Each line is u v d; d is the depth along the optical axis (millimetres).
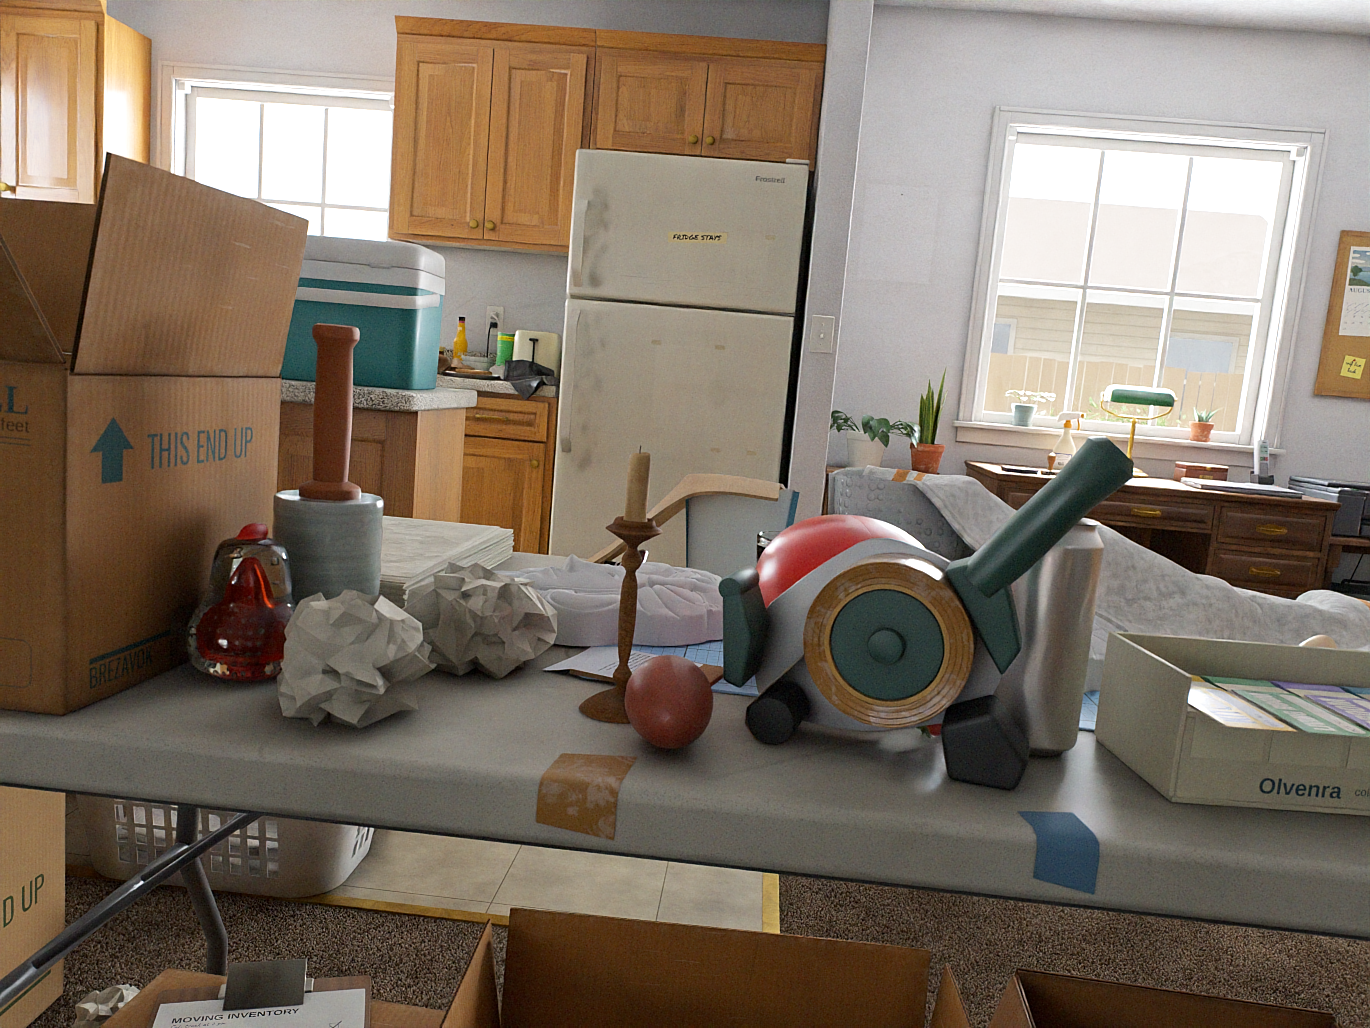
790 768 694
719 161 3415
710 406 3519
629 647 771
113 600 709
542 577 1002
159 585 758
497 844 2196
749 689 854
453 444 2401
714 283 3466
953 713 714
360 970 1715
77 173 4032
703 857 640
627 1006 1258
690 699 681
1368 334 4068
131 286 679
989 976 1857
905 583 695
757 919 1981
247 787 654
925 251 4157
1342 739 688
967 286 4163
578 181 3454
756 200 3422
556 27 3819
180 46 4257
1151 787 716
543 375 3887
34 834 1480
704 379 3509
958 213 4129
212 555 824
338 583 836
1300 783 692
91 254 638
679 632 967
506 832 646
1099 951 1977
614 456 3564
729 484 1243
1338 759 690
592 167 3445
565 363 3480
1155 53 4003
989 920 2064
